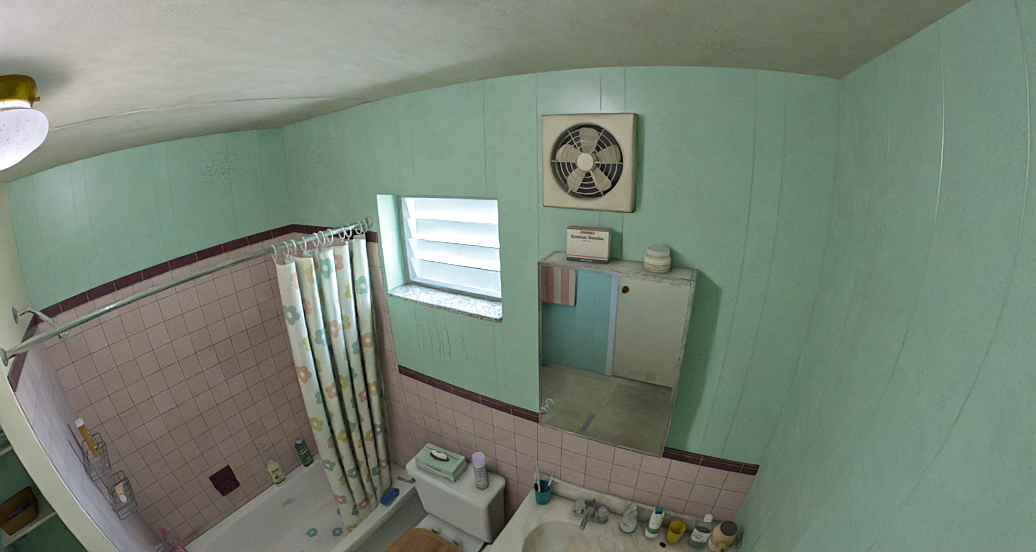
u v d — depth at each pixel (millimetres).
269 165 1701
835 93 683
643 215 1029
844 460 468
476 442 1668
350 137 1481
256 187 1656
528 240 1226
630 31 610
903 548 214
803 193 803
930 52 261
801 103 737
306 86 888
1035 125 102
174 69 437
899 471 292
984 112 178
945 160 275
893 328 408
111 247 991
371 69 831
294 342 1274
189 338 1386
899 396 349
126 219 1046
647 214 1023
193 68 472
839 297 675
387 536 1800
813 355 797
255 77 668
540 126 1088
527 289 1284
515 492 1666
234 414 1619
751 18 449
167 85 501
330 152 1573
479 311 1418
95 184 876
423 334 1609
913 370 327
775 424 999
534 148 1119
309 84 872
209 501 1409
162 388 1240
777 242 872
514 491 1666
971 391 197
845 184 678
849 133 637
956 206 257
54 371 694
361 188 1532
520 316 1332
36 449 335
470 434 1668
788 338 920
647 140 960
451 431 1731
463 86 1163
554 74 1017
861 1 276
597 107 993
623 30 607
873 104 489
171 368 1292
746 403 1031
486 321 1413
